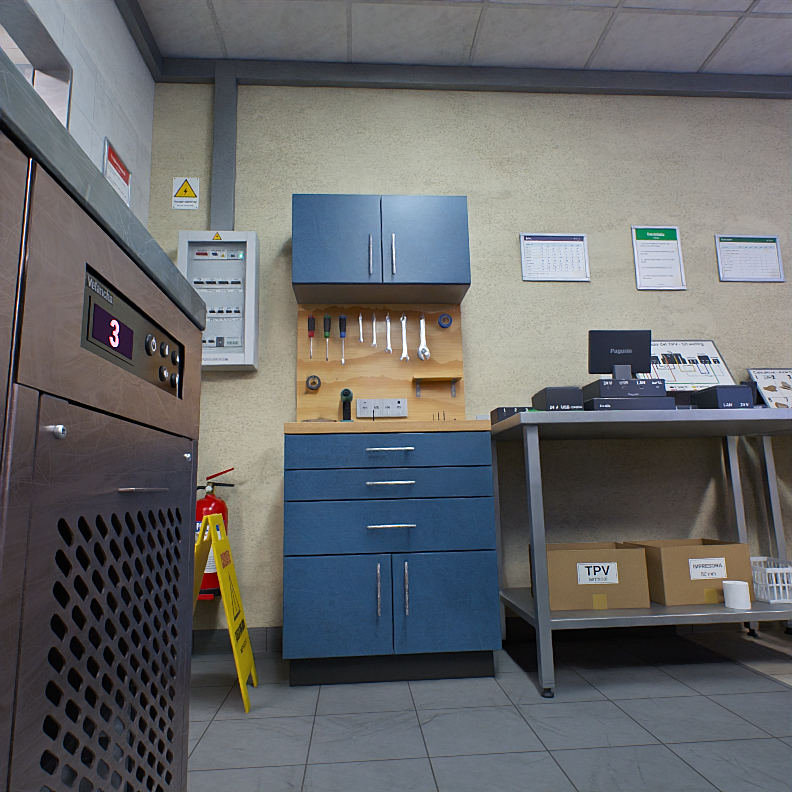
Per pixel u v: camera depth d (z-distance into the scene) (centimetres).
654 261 272.2
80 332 41.2
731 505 248.4
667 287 269.7
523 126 280.4
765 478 250.7
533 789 121.4
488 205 271.9
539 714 161.3
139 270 52.7
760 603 195.4
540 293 266.1
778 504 247.4
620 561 194.9
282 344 253.6
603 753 136.9
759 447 254.2
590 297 267.5
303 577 189.9
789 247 279.0
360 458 197.9
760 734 145.2
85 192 41.4
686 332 267.8
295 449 196.9
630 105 286.5
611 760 133.4
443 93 280.5
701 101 289.7
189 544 67.7
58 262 38.2
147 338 55.6
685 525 252.1
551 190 275.5
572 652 220.5
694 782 122.7
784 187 284.5
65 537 68.3
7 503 32.3
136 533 51.3
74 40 192.1
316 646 186.6
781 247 278.7
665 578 196.2
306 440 197.7
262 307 255.9
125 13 231.6
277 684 191.8
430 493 197.5
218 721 161.7
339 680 190.7
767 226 280.2
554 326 263.8
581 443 255.2
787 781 122.2
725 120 288.8
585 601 192.5
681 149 284.2
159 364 59.0
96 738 42.9
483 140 277.6
